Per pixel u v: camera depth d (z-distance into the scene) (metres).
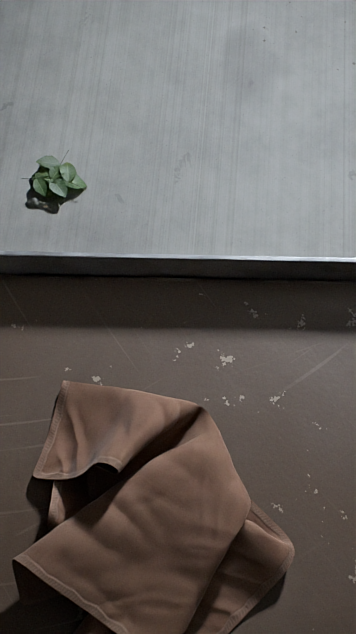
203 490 0.404
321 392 0.453
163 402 0.424
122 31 1.292
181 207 1.166
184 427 0.435
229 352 0.461
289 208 1.169
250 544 0.404
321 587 0.412
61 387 0.446
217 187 1.181
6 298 0.471
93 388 0.444
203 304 0.472
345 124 1.230
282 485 0.431
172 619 0.391
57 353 0.458
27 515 0.422
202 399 0.449
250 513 0.424
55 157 1.195
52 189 1.146
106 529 0.395
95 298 0.473
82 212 1.159
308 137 1.219
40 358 0.457
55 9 1.307
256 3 1.321
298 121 1.230
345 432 0.444
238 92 1.250
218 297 0.474
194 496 0.403
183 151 1.205
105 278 0.478
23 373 0.453
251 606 0.405
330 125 1.229
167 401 0.425
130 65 1.266
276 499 0.428
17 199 1.166
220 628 0.402
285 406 0.449
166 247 1.140
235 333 0.466
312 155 1.207
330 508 0.427
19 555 0.397
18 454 0.435
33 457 0.435
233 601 0.404
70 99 1.238
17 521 0.421
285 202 1.173
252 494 0.429
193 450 0.412
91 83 1.251
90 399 0.442
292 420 0.446
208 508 0.402
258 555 0.404
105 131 1.216
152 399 0.427
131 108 1.234
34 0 1.313
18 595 0.407
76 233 1.146
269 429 0.443
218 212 1.164
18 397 0.448
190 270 0.473
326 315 0.471
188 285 0.477
